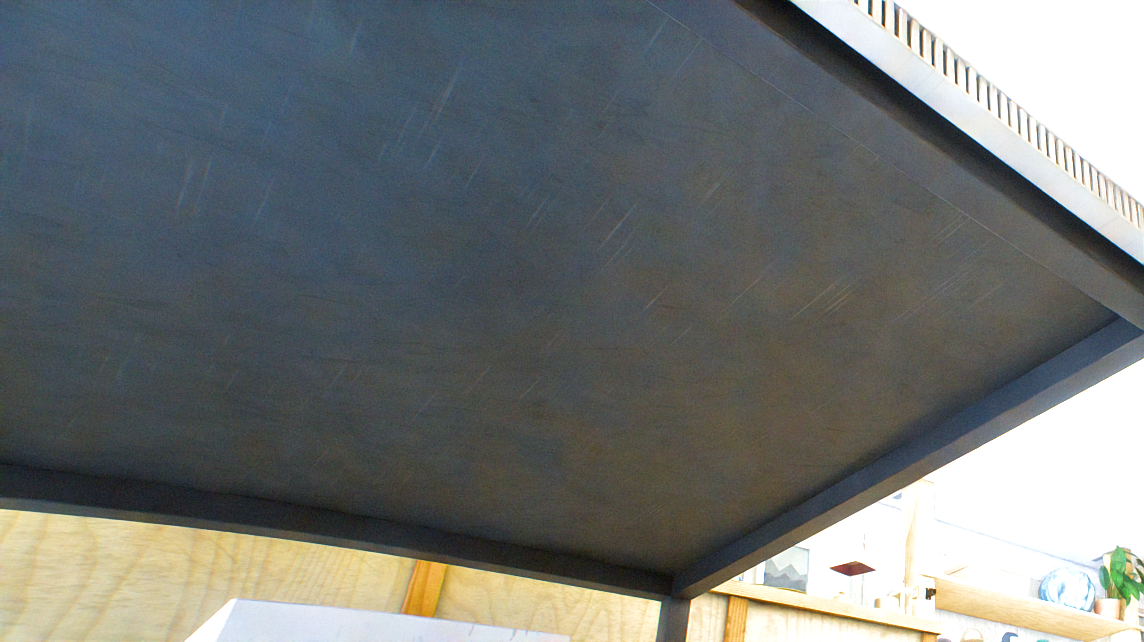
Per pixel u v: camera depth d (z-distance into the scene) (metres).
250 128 0.795
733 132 0.789
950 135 0.781
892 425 1.269
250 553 1.545
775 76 0.691
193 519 1.347
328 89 0.756
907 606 4.683
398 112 0.770
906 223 0.898
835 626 2.253
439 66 0.732
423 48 0.719
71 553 1.454
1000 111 0.783
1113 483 5.201
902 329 1.060
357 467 1.313
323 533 1.419
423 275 0.947
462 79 0.741
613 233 0.897
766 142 0.800
